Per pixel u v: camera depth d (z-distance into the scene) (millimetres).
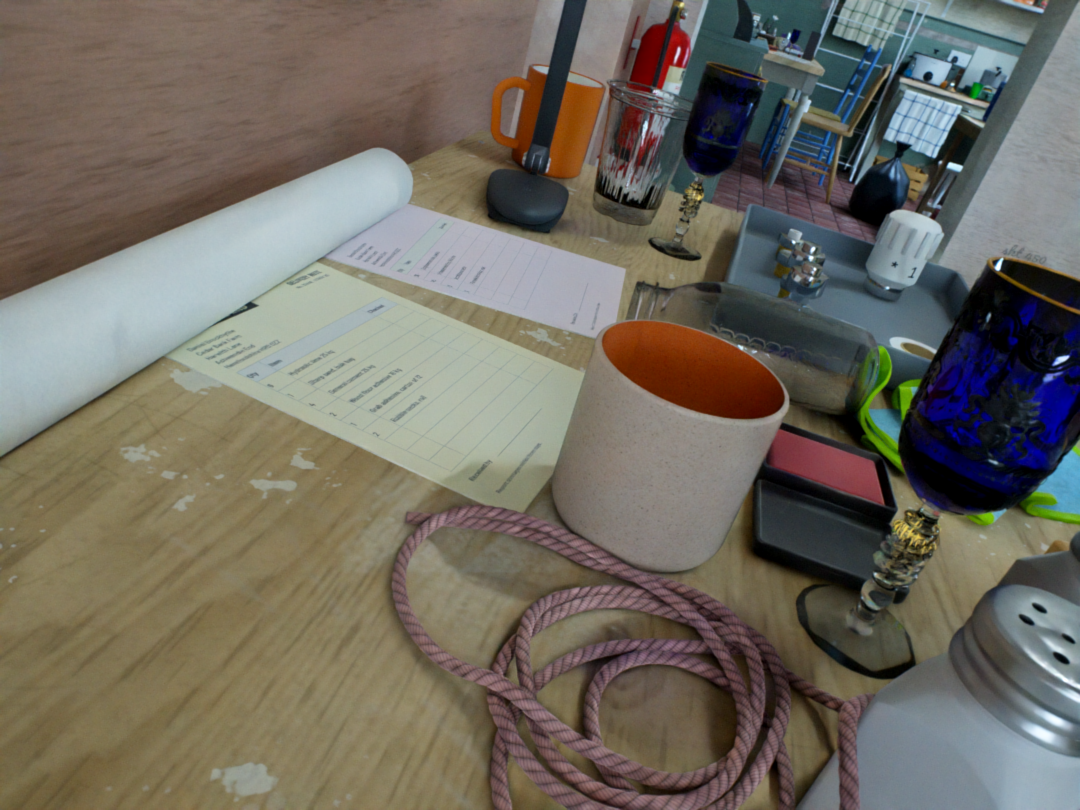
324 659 248
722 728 265
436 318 470
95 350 305
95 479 289
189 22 440
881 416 493
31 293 301
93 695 219
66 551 258
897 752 209
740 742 249
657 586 302
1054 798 187
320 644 253
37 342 283
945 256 2443
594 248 659
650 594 305
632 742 251
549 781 221
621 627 293
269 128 556
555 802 227
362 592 275
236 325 404
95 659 228
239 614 254
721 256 733
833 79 6291
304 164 623
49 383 285
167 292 344
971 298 255
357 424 358
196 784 206
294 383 373
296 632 254
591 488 308
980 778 190
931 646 330
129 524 275
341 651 252
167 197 473
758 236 816
